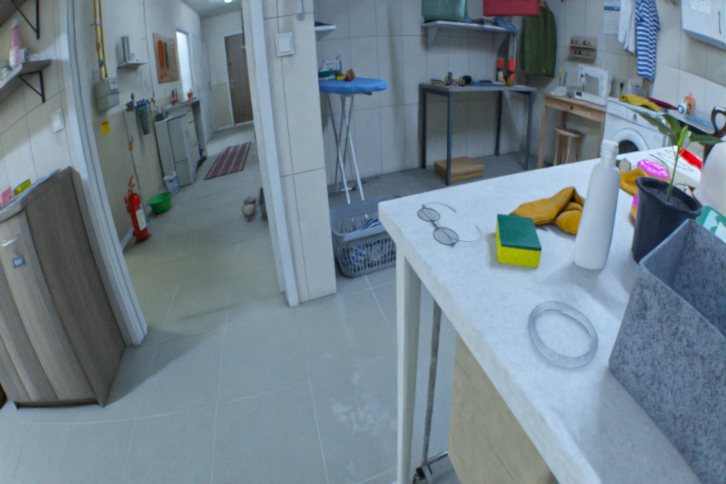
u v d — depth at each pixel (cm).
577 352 24.1
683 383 13.3
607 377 21.1
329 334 150.6
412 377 64.8
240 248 229.0
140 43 302.2
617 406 18.6
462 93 340.3
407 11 290.0
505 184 58.9
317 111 140.9
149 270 211.0
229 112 787.3
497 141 371.3
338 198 294.1
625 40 179.8
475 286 34.0
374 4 278.3
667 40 160.0
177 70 455.8
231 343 147.7
